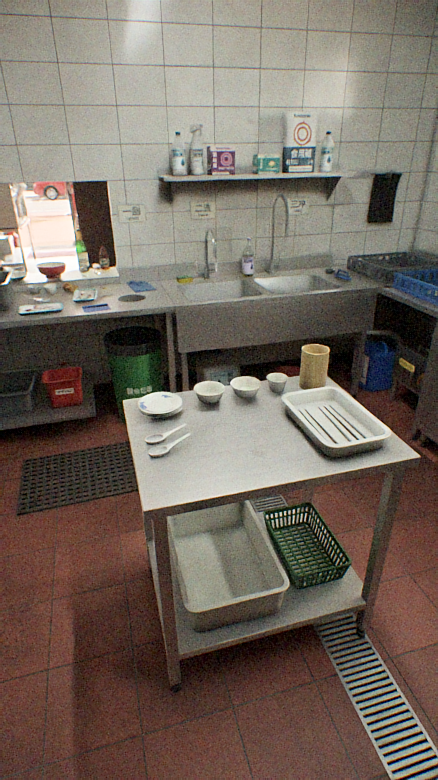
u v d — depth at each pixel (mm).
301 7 2689
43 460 2723
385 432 1319
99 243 4720
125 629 1748
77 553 2089
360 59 2901
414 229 3551
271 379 1678
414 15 2869
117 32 2512
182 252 3152
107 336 2972
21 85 2505
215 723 1453
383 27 2853
